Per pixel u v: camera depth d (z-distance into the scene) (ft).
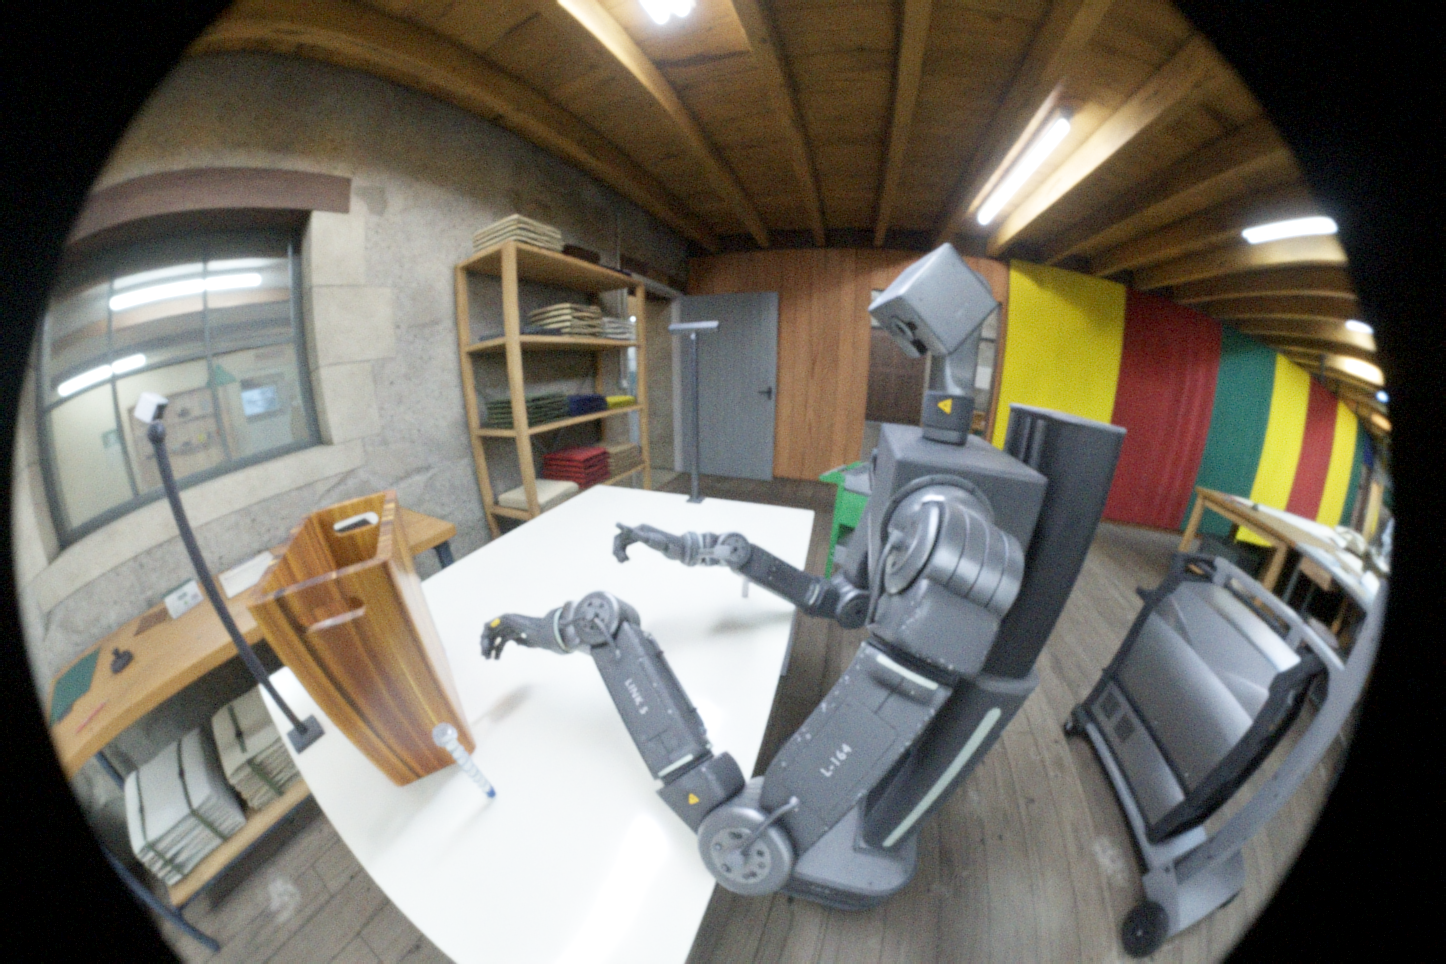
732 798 0.911
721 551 1.819
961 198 5.652
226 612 0.780
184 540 0.615
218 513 2.128
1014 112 2.565
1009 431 1.295
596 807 1.123
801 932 1.843
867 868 1.836
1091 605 5.342
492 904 0.707
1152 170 2.148
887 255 9.650
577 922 0.710
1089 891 1.271
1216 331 4.731
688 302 12.056
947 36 1.930
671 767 0.980
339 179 2.400
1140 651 2.269
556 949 0.614
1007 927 1.372
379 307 3.655
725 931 1.904
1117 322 6.889
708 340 12.353
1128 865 1.245
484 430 5.476
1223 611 1.381
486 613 2.243
